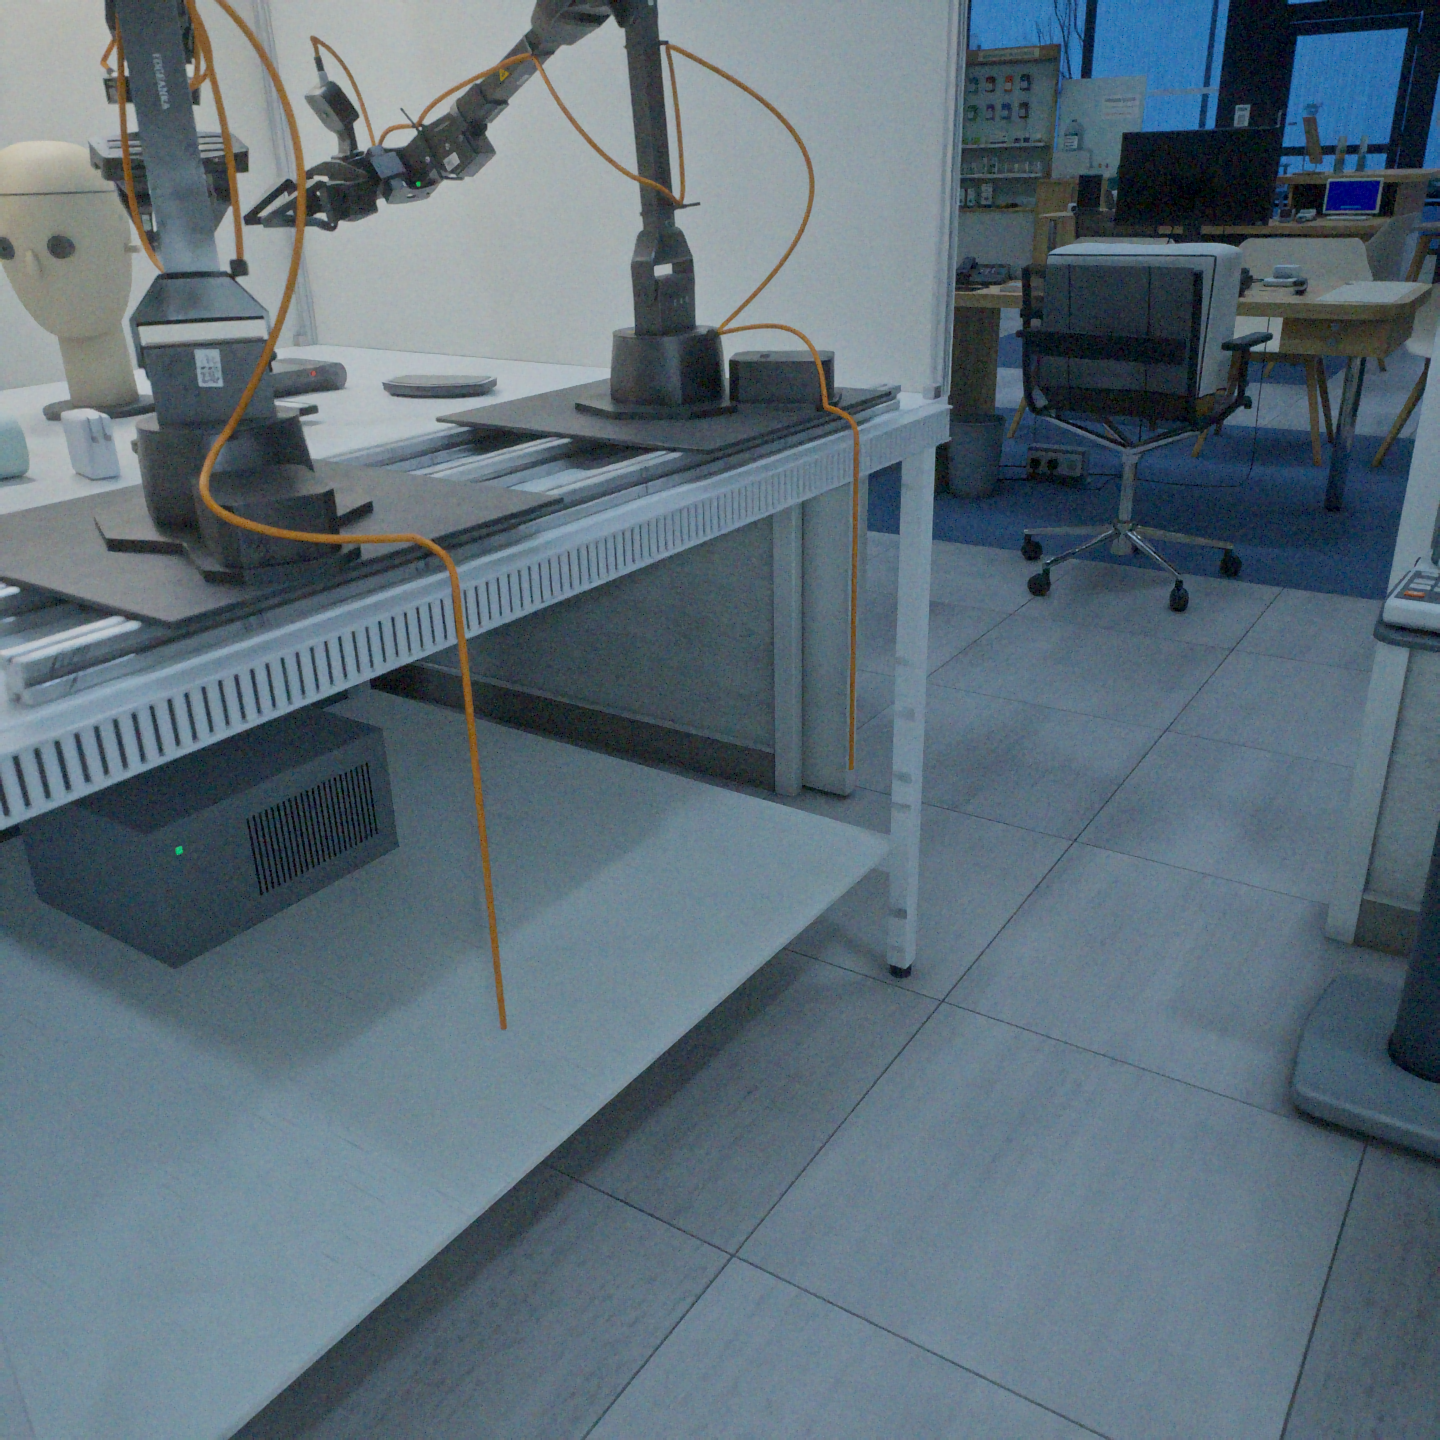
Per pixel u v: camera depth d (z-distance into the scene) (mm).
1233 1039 1910
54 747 776
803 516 2469
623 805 2145
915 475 1756
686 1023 1601
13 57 1906
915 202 1675
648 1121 1780
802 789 2695
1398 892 2068
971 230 12950
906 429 1595
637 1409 1373
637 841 2031
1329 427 5566
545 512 1157
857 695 3153
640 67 1376
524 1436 1348
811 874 1924
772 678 2603
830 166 1724
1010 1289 1504
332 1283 1245
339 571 938
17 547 1010
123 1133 1447
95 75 2006
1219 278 3360
